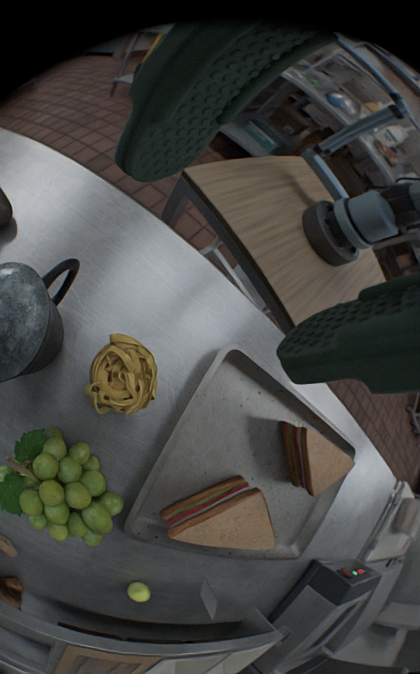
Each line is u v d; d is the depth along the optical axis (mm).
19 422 150
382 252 1447
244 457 278
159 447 226
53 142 474
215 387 252
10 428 144
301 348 57
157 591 226
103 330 189
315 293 410
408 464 3264
